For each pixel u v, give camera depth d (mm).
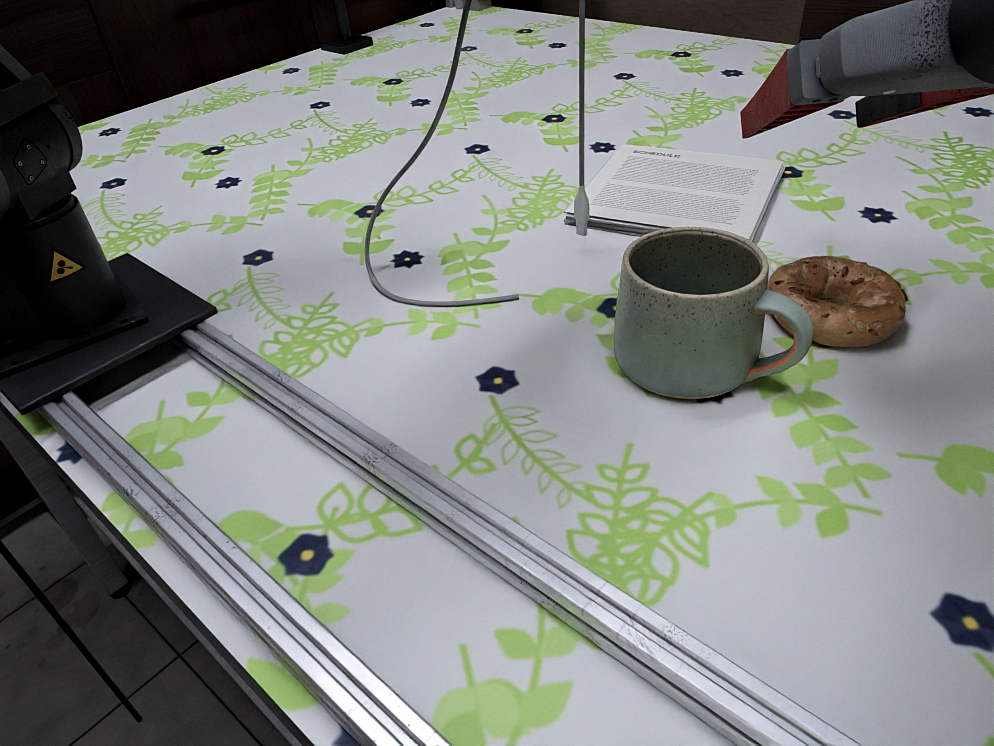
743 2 1539
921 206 609
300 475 418
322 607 348
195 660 1116
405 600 348
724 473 395
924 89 365
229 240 656
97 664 643
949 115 755
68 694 1088
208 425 459
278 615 327
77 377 465
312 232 656
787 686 302
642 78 921
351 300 562
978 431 405
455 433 436
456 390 467
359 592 353
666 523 372
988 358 453
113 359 478
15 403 448
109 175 800
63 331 488
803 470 393
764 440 412
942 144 701
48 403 456
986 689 295
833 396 436
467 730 298
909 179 649
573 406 447
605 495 390
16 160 424
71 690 1092
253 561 348
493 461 416
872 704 293
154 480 395
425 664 322
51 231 454
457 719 301
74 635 614
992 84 372
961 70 337
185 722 1041
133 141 880
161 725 1040
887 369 452
